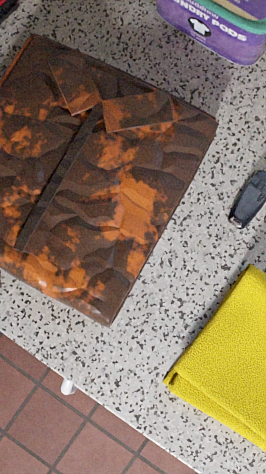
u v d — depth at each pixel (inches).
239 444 31.74
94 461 66.43
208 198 33.33
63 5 34.90
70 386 47.06
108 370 32.30
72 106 32.03
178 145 32.07
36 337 32.56
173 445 31.78
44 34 34.68
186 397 31.57
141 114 31.92
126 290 31.25
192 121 32.26
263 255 32.91
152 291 32.77
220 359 31.59
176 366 31.57
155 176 31.89
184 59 34.35
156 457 66.39
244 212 32.67
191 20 32.59
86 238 31.31
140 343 32.44
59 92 32.60
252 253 32.93
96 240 31.35
